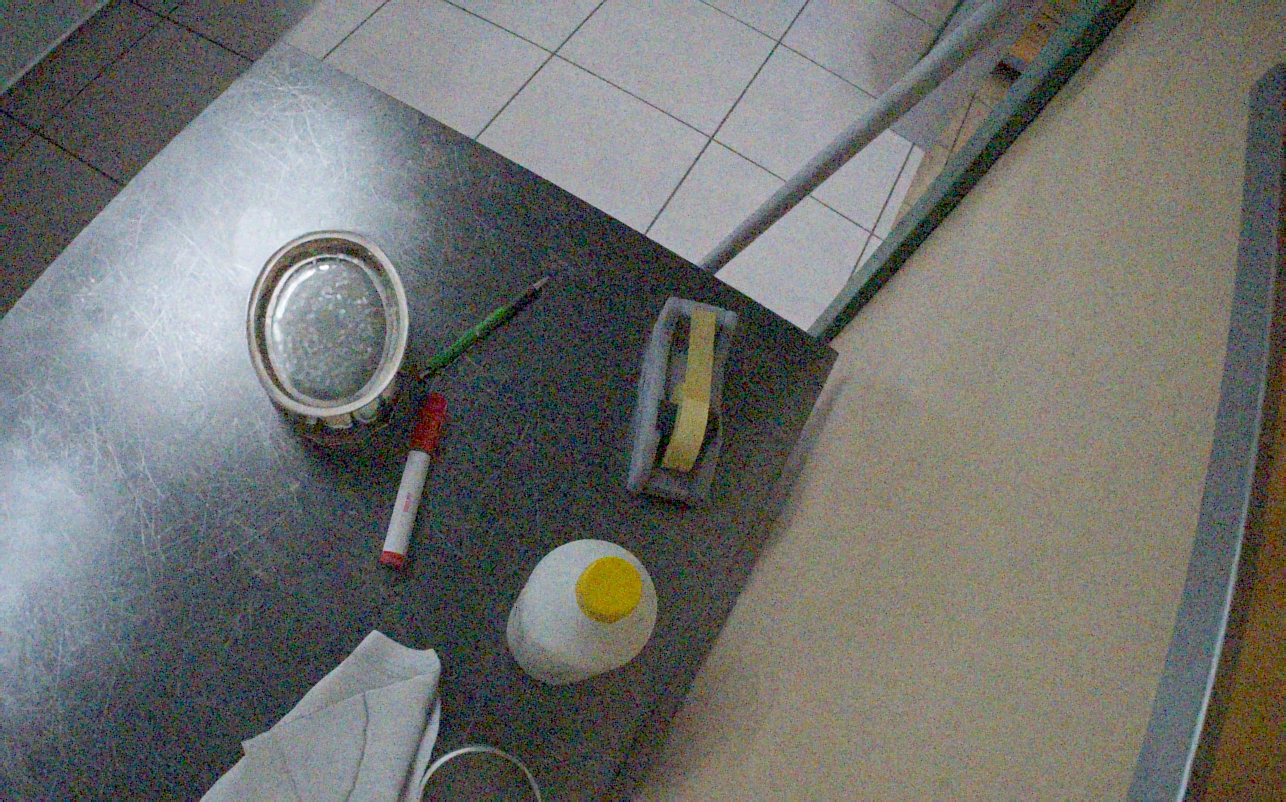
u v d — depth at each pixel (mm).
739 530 620
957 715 241
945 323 500
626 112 1720
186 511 573
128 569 554
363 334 578
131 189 658
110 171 1524
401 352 564
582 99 1718
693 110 1747
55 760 502
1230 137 248
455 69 1707
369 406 566
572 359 651
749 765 390
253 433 599
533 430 627
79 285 622
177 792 508
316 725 528
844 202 1712
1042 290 365
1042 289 366
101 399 593
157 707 525
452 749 517
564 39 1776
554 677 501
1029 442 299
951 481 356
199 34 1673
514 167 709
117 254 636
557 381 643
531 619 429
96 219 644
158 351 612
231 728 527
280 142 691
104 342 609
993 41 1476
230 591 559
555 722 556
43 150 1524
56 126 1548
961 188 627
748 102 1779
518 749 547
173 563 560
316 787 516
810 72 1844
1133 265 282
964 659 258
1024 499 279
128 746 513
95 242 637
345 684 540
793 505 630
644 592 429
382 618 566
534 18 1790
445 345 642
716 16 1869
